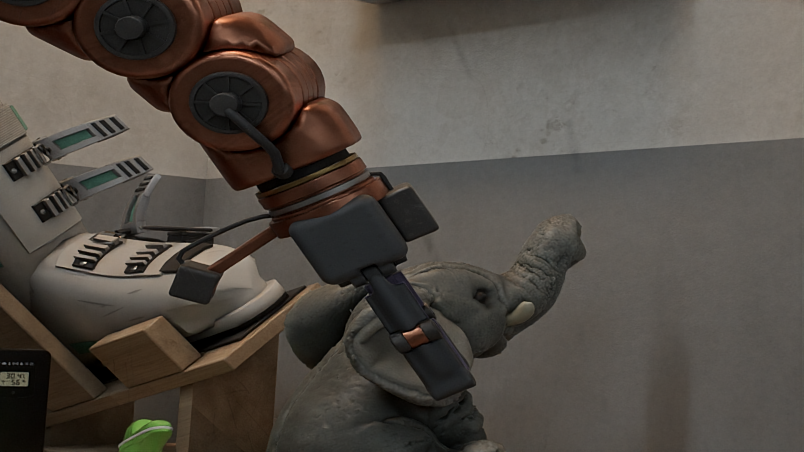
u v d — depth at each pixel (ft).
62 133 4.913
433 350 3.153
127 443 4.201
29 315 4.786
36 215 4.789
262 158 3.107
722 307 4.410
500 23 5.130
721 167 4.463
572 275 4.802
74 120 5.813
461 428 3.989
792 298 4.257
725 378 4.379
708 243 4.466
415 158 5.341
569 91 4.892
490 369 4.996
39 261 4.824
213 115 3.058
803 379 4.207
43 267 4.814
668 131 4.609
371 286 3.318
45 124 5.742
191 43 3.032
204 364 4.463
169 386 4.599
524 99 5.021
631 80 4.726
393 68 5.465
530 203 4.953
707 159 4.500
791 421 4.218
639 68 4.709
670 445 4.483
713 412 4.394
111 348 4.613
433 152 5.283
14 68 5.675
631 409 4.593
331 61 5.700
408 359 3.168
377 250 3.119
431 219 3.181
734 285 4.390
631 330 4.624
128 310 4.630
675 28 4.632
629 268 4.653
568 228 4.237
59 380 4.843
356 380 3.960
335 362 4.031
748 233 4.377
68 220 4.878
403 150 5.386
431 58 5.338
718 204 4.457
